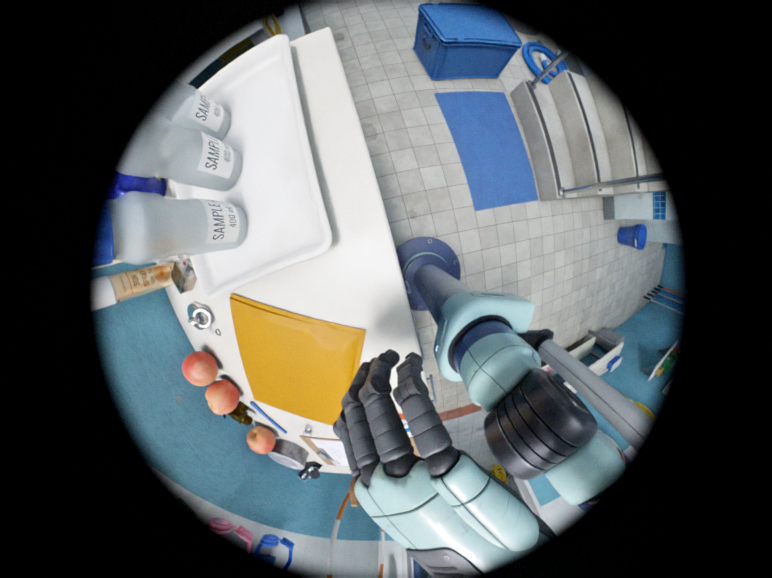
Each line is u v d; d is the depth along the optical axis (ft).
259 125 0.470
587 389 0.550
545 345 0.974
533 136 2.311
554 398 0.377
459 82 2.204
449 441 0.172
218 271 0.672
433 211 3.185
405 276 3.107
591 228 3.077
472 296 1.072
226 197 0.564
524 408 0.457
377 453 0.216
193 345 0.853
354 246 0.659
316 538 0.860
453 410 4.960
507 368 0.667
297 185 0.572
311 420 1.015
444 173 2.943
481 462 7.091
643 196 1.536
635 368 2.453
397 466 0.168
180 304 0.747
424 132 2.675
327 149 0.539
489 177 2.904
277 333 0.741
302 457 1.112
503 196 3.013
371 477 0.175
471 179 2.943
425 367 4.298
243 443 0.946
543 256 3.395
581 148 1.777
